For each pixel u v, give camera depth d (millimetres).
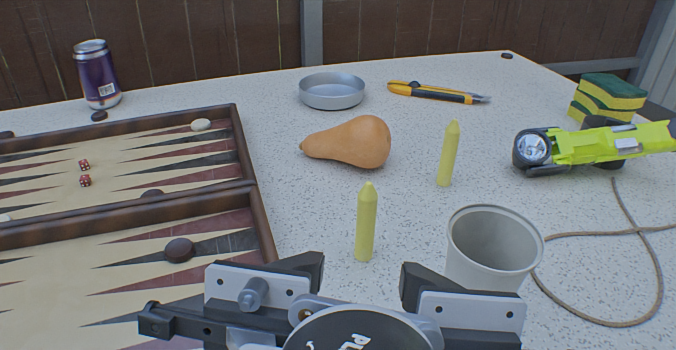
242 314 145
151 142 543
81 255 356
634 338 288
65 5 806
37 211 409
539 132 471
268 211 433
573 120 631
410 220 421
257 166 508
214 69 1005
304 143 514
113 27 867
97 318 297
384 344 102
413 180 483
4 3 761
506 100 694
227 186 423
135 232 387
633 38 1449
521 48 1287
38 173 474
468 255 327
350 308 122
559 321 307
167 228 394
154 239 380
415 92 691
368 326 111
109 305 309
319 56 1037
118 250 364
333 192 463
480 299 145
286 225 414
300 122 612
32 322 289
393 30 1107
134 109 656
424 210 435
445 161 453
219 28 954
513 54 938
